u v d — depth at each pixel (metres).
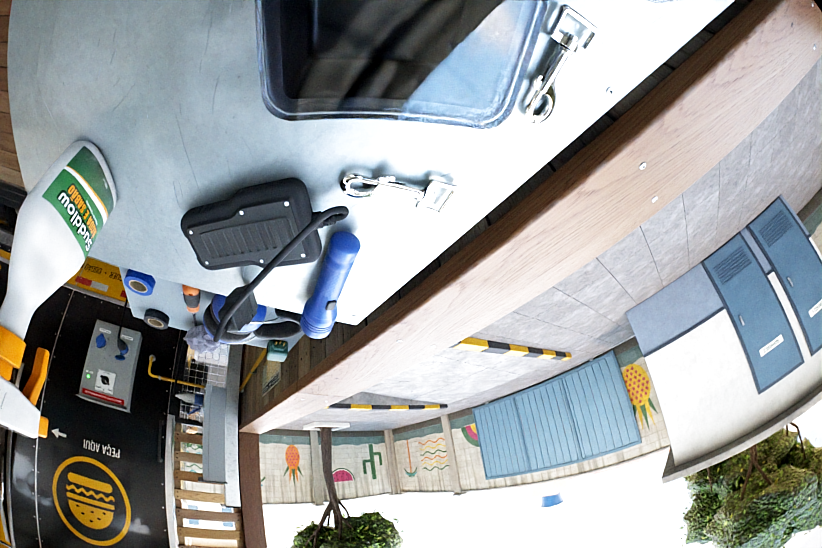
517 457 6.645
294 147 0.199
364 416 7.335
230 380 1.446
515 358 4.912
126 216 0.205
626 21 0.116
